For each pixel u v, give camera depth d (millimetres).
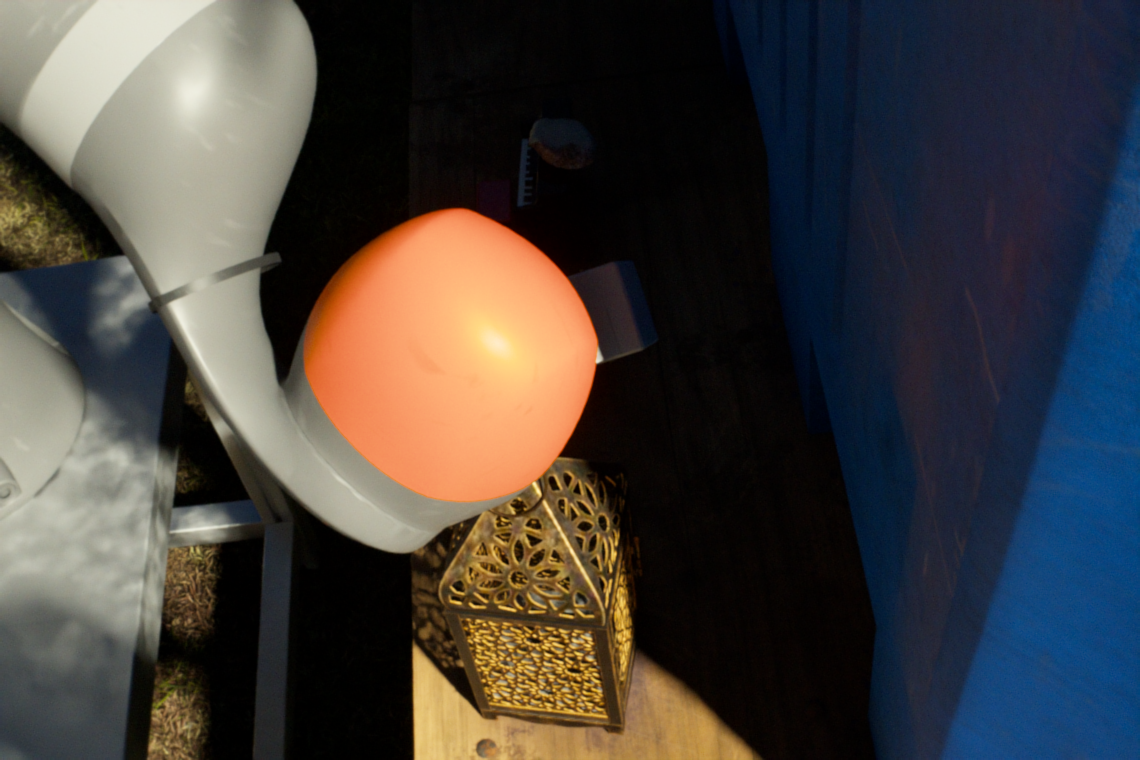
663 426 1160
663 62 1438
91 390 1243
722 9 1330
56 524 1157
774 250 1182
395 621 1730
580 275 777
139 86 572
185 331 617
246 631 1741
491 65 1463
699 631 1043
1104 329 407
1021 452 480
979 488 529
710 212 1301
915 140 561
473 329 558
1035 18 386
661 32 1468
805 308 1021
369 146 2247
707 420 1159
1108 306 400
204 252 612
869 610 1039
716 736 991
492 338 559
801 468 1121
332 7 2481
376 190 2180
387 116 2295
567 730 1005
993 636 578
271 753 1490
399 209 2118
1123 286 390
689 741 991
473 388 562
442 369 561
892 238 636
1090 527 479
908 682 733
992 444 502
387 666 1691
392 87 2345
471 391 563
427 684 1039
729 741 988
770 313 1221
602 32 1478
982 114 456
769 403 1163
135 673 1070
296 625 1617
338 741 1635
